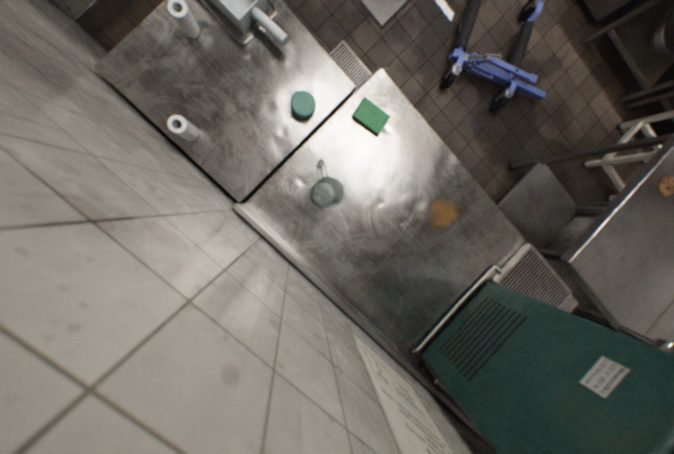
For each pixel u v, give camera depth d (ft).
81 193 0.680
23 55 1.139
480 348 2.133
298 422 0.631
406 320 2.576
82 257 0.518
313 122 2.275
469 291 2.615
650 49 5.165
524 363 1.808
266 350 0.775
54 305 0.403
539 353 1.784
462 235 2.589
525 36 4.884
